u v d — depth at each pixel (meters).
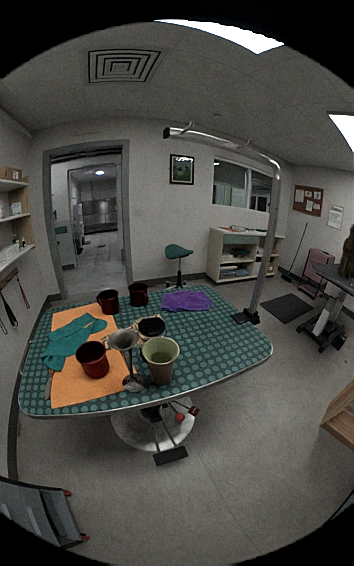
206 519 0.332
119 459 0.702
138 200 1.986
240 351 0.543
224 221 2.537
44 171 1.329
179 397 0.424
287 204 2.759
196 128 1.625
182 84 0.680
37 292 1.788
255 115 1.021
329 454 0.471
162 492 0.524
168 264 2.599
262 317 2.006
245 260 2.647
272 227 0.507
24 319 1.362
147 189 1.947
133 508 0.403
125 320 0.679
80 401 0.362
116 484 0.541
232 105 0.940
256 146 1.957
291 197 2.660
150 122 1.436
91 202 6.567
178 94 0.858
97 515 0.301
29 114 0.560
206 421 0.971
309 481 0.361
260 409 1.002
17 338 1.154
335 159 1.154
